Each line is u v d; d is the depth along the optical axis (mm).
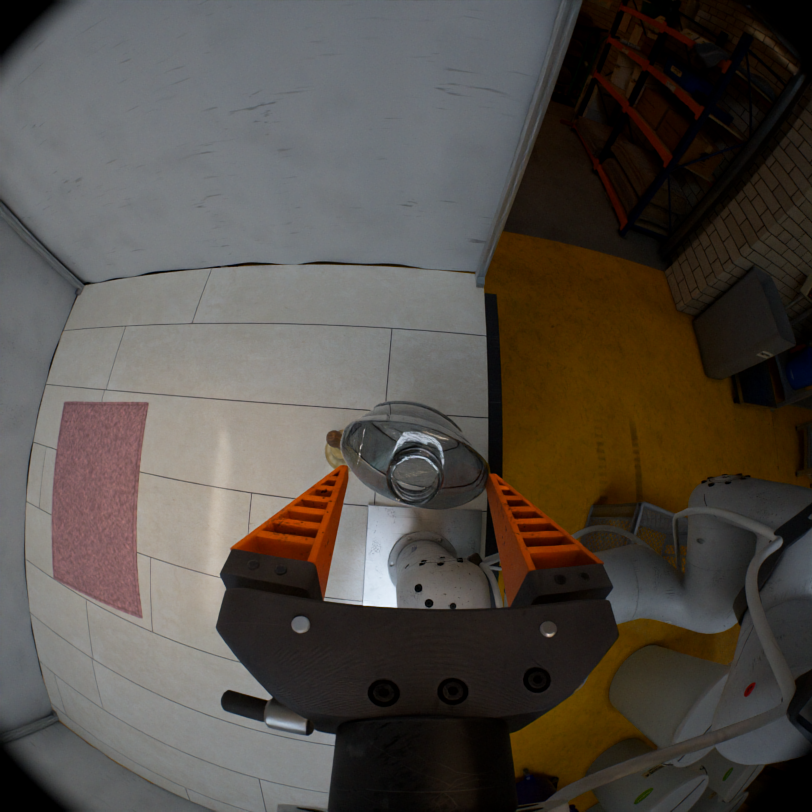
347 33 255
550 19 205
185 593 524
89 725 333
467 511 593
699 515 224
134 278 738
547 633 82
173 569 537
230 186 512
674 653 1038
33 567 472
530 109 346
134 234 589
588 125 2195
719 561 195
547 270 1880
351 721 61
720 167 1261
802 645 52
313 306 717
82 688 382
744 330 1346
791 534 103
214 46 233
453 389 673
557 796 53
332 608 89
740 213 1128
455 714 61
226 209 572
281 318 706
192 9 160
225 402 646
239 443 623
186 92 298
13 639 307
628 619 244
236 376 663
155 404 636
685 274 1747
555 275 1872
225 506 585
